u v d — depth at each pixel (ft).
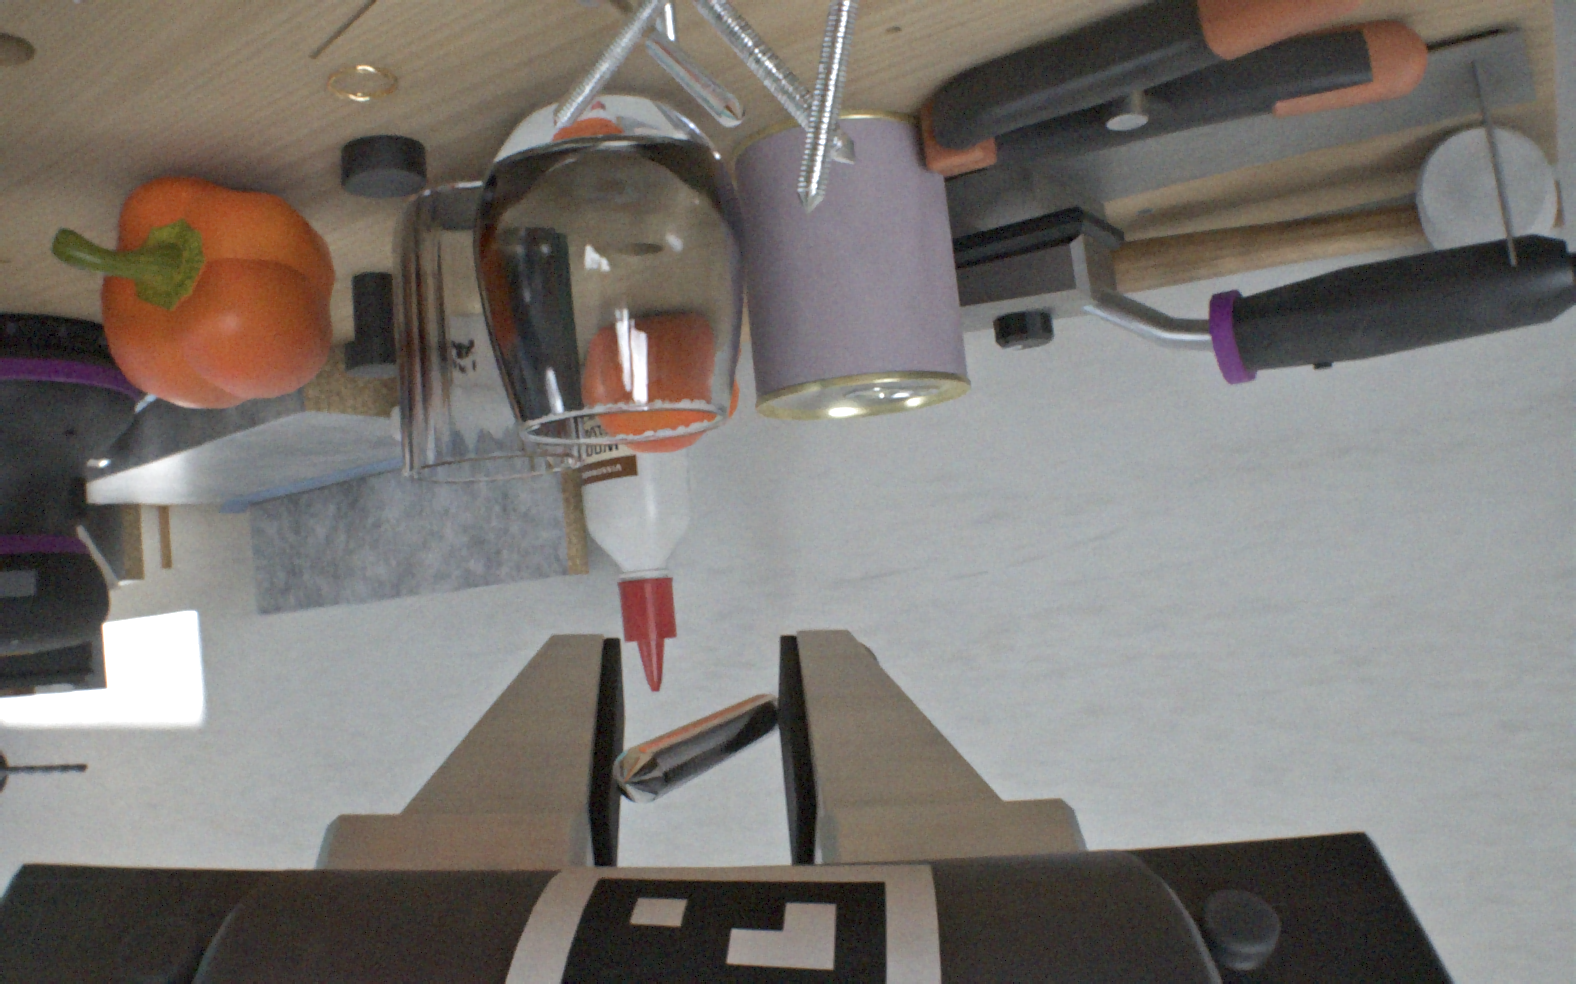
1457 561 1.834
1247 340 1.433
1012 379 2.247
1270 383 1.997
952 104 1.254
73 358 1.718
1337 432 1.938
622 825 2.734
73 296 1.636
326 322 1.356
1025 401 2.234
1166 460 2.093
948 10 1.112
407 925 0.213
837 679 0.456
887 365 1.311
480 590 2.981
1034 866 0.241
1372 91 1.174
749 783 2.550
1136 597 2.119
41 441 1.724
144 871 0.288
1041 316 1.612
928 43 1.180
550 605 2.854
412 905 0.220
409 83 1.140
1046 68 1.173
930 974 0.205
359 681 3.235
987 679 2.268
